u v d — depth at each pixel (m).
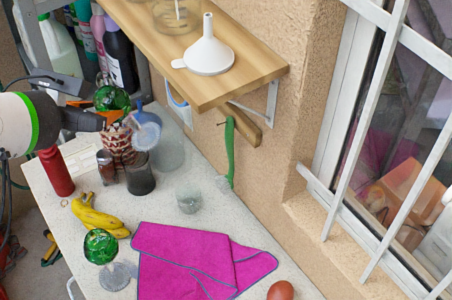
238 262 1.063
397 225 0.699
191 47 0.704
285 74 0.732
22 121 0.630
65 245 1.070
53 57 1.188
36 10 0.971
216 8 0.813
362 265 0.907
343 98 0.768
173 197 1.173
